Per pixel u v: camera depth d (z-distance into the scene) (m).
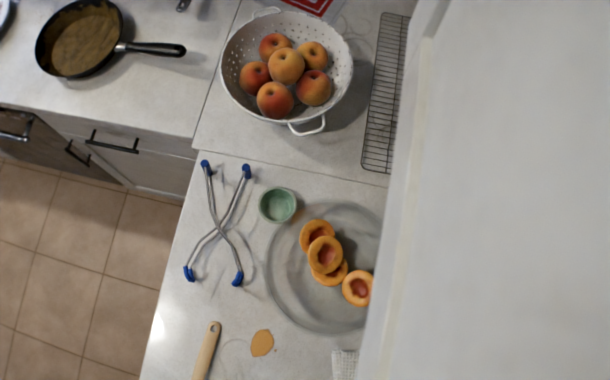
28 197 1.727
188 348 0.719
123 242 1.680
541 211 0.102
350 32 0.935
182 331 0.729
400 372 0.195
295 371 0.712
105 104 0.867
